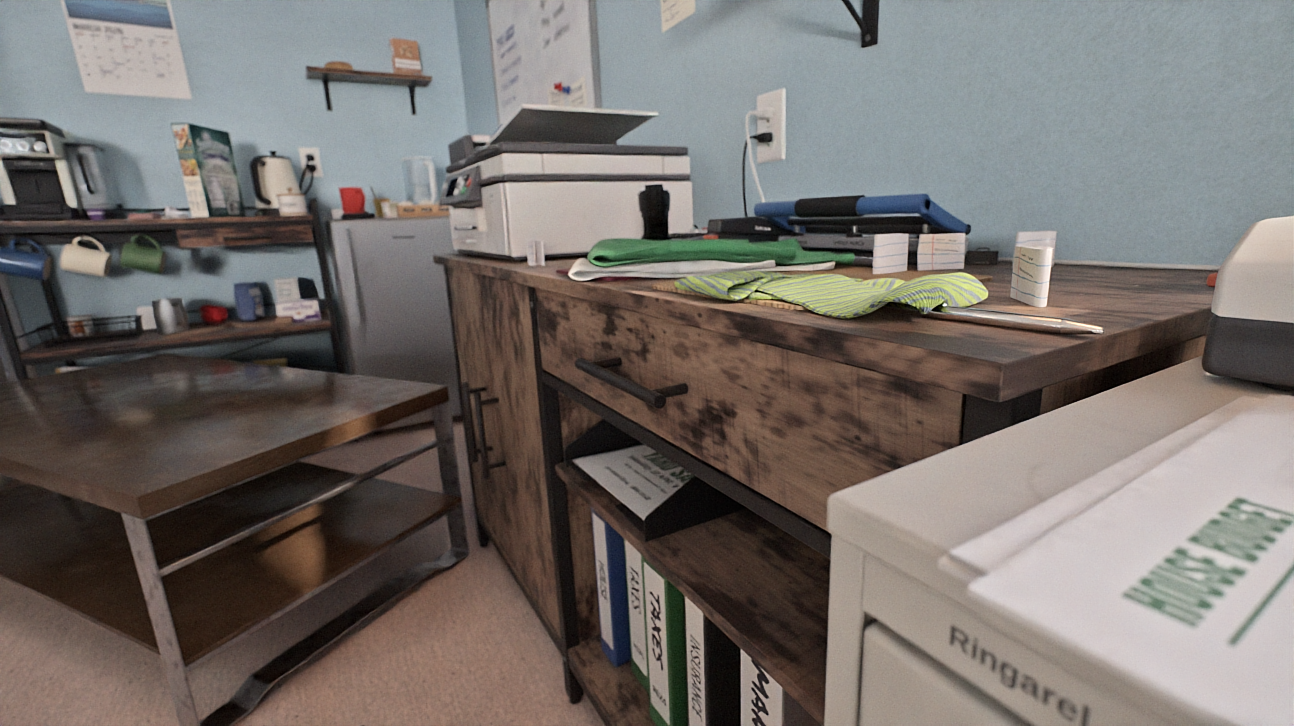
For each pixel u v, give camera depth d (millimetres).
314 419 1163
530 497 1024
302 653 1112
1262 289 257
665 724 796
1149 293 422
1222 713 93
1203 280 476
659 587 745
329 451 2203
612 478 805
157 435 1104
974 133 724
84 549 1259
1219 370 273
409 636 1191
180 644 954
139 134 2166
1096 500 165
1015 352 269
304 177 2445
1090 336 295
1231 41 520
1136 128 586
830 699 201
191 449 1025
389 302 2221
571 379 763
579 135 1161
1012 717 145
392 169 2606
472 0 2371
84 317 2091
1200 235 556
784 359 405
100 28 2065
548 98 1817
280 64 2336
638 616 863
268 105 2340
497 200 958
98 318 2200
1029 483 186
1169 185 570
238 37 2257
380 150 2569
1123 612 116
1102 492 169
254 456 988
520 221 960
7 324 1764
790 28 954
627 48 1399
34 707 1055
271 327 2131
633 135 1438
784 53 974
